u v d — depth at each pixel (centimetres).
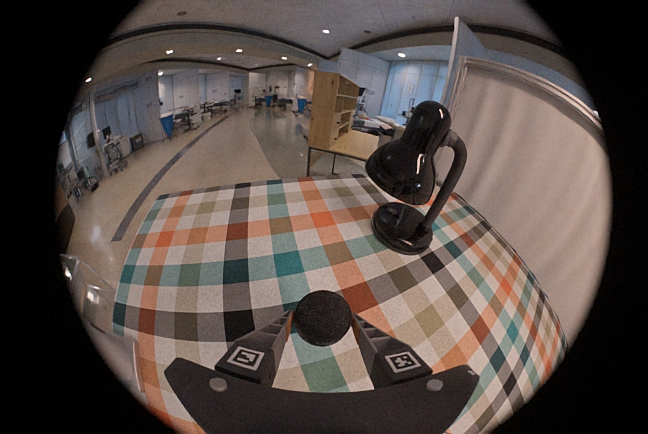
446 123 21.2
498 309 21.8
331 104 105.8
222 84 678.1
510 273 30.5
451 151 68.0
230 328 18.2
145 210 123.5
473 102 48.9
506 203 43.7
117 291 10.2
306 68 829.1
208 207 39.0
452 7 75.5
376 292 28.0
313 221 41.5
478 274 31.5
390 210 42.8
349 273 31.0
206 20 134.5
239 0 107.3
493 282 28.8
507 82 28.9
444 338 19.4
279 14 201.1
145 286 16.1
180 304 17.7
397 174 26.8
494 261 35.1
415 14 141.5
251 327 19.4
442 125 21.5
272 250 32.6
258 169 236.3
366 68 392.5
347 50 341.3
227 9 124.8
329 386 13.7
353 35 327.8
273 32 312.5
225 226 35.1
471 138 55.3
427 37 183.3
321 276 29.7
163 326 12.7
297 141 366.0
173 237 28.2
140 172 186.0
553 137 17.7
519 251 37.1
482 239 43.4
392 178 27.3
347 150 131.4
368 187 59.3
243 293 23.8
